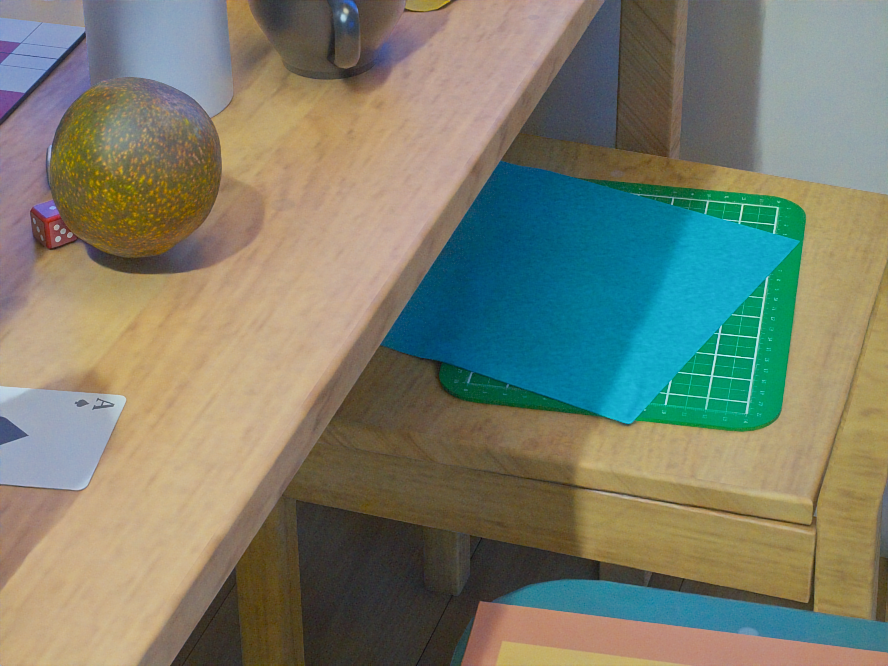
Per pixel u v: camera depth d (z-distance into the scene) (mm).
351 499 1392
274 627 1464
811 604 1902
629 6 1618
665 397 1368
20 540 781
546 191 1592
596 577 1935
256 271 938
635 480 1310
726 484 1296
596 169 1629
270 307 913
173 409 850
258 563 1437
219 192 997
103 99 887
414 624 1883
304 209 983
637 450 1325
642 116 1664
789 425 1347
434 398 1374
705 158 1818
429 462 1355
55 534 784
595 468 1314
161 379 868
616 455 1321
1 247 957
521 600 1206
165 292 924
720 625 1187
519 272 1495
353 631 1876
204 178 897
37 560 771
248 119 1059
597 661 1157
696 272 1493
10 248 956
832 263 1511
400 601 1909
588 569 1945
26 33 1137
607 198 1582
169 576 763
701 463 1314
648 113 1661
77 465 818
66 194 896
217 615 1895
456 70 1103
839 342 1426
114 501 800
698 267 1499
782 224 1551
